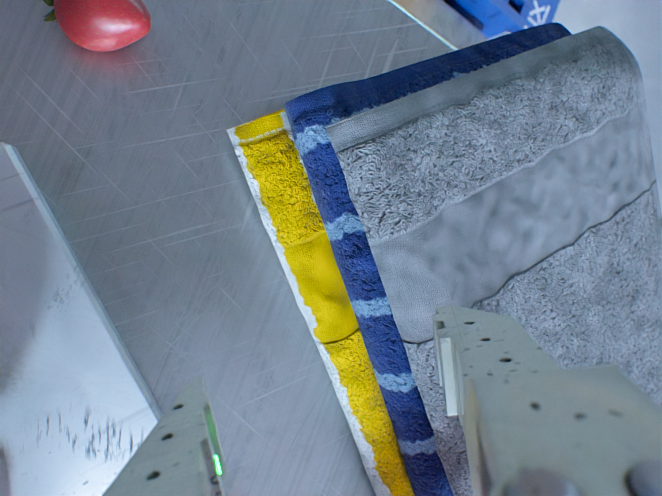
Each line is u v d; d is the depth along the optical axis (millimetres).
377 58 196
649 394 233
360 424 194
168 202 166
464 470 177
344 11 187
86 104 151
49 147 148
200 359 178
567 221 192
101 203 157
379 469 201
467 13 1097
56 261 142
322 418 206
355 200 149
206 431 75
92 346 150
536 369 74
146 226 164
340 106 154
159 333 170
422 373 164
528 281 186
